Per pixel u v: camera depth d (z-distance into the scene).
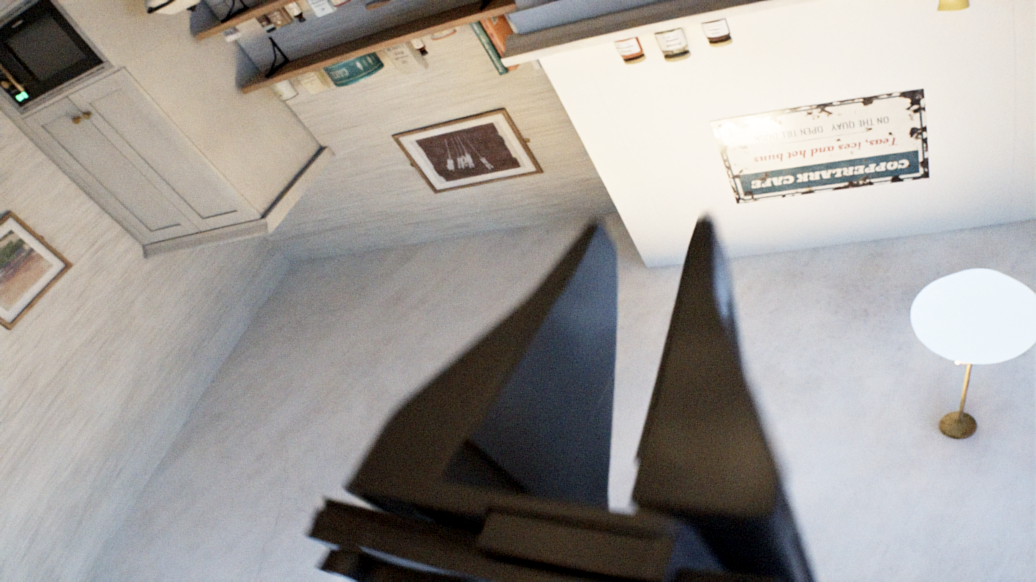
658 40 1.678
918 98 1.753
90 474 2.276
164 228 2.611
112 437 2.412
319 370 2.728
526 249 2.927
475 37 2.322
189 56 2.228
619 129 2.043
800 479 1.630
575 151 2.684
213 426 2.660
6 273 2.132
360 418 2.403
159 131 2.168
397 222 3.201
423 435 0.116
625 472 1.843
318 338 2.922
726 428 0.096
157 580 2.035
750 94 1.860
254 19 2.371
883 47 1.654
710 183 2.158
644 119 1.997
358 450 2.270
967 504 1.393
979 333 1.131
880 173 1.994
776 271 2.286
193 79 2.237
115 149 2.264
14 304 2.142
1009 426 1.507
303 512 2.108
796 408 1.813
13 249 2.172
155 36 2.089
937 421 1.607
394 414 0.123
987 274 1.169
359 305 3.024
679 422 0.100
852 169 2.003
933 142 1.865
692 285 0.124
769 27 1.677
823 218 2.194
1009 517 1.321
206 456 2.514
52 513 2.081
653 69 1.850
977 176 1.929
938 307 1.198
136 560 2.146
